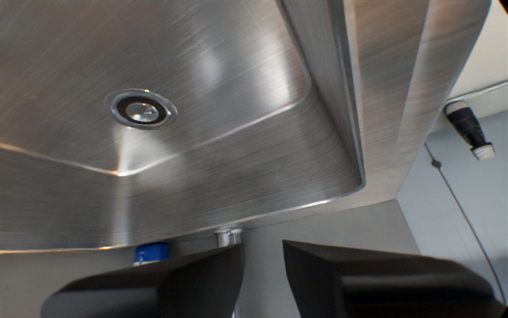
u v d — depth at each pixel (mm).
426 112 98
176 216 384
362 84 77
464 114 228
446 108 242
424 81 78
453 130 313
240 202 329
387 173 188
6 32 183
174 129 344
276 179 310
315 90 281
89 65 223
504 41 173
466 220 278
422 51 66
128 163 428
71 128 309
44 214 347
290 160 307
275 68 258
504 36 168
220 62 240
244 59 240
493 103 264
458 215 282
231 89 280
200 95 283
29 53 203
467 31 60
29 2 166
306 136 303
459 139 306
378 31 58
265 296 360
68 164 391
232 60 240
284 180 304
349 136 142
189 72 247
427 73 75
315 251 66
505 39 171
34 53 204
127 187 459
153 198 424
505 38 170
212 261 76
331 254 59
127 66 229
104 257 455
